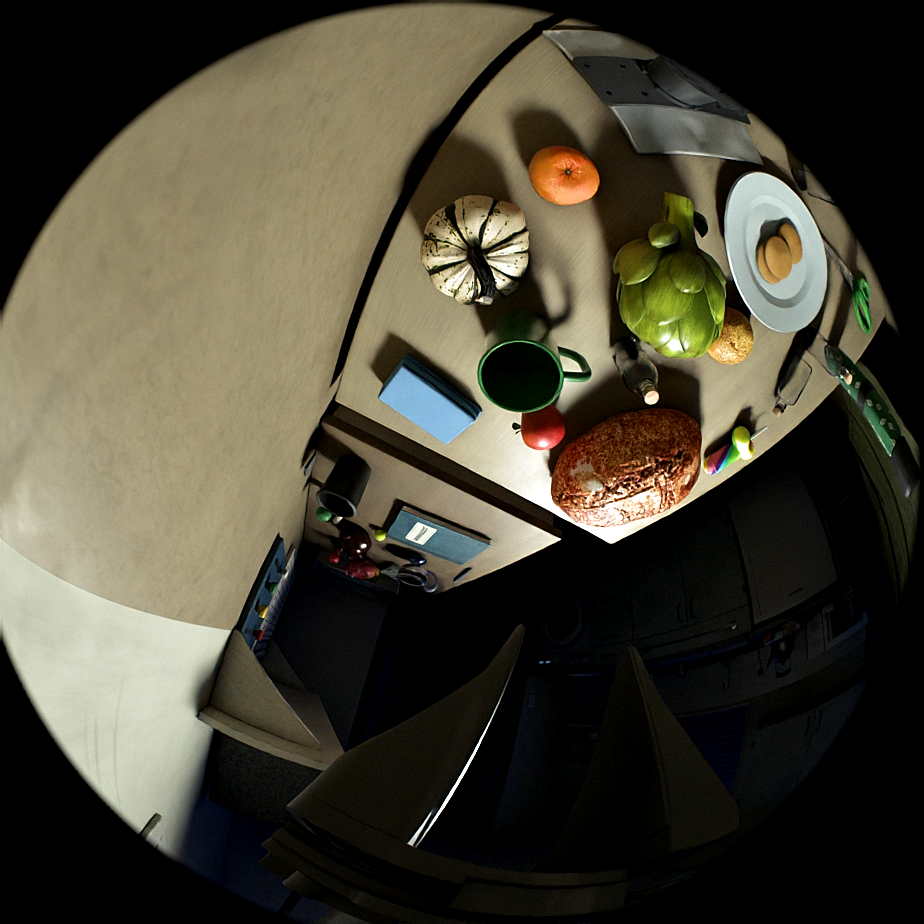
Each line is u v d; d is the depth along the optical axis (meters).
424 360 0.365
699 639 1.027
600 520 0.396
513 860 0.745
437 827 1.333
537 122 0.119
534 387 0.301
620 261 0.176
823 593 0.446
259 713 0.329
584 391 0.345
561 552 2.141
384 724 2.213
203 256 0.077
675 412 0.304
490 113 0.120
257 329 0.164
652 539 1.747
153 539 0.127
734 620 0.883
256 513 0.353
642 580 1.617
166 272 0.061
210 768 0.274
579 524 0.564
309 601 1.134
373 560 0.959
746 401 0.264
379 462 0.545
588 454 0.360
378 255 0.294
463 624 3.204
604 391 0.337
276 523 0.495
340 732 0.870
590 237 0.205
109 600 0.079
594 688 1.932
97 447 0.063
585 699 1.933
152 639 0.130
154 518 0.125
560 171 0.137
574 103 0.087
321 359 0.336
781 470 0.896
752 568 0.915
